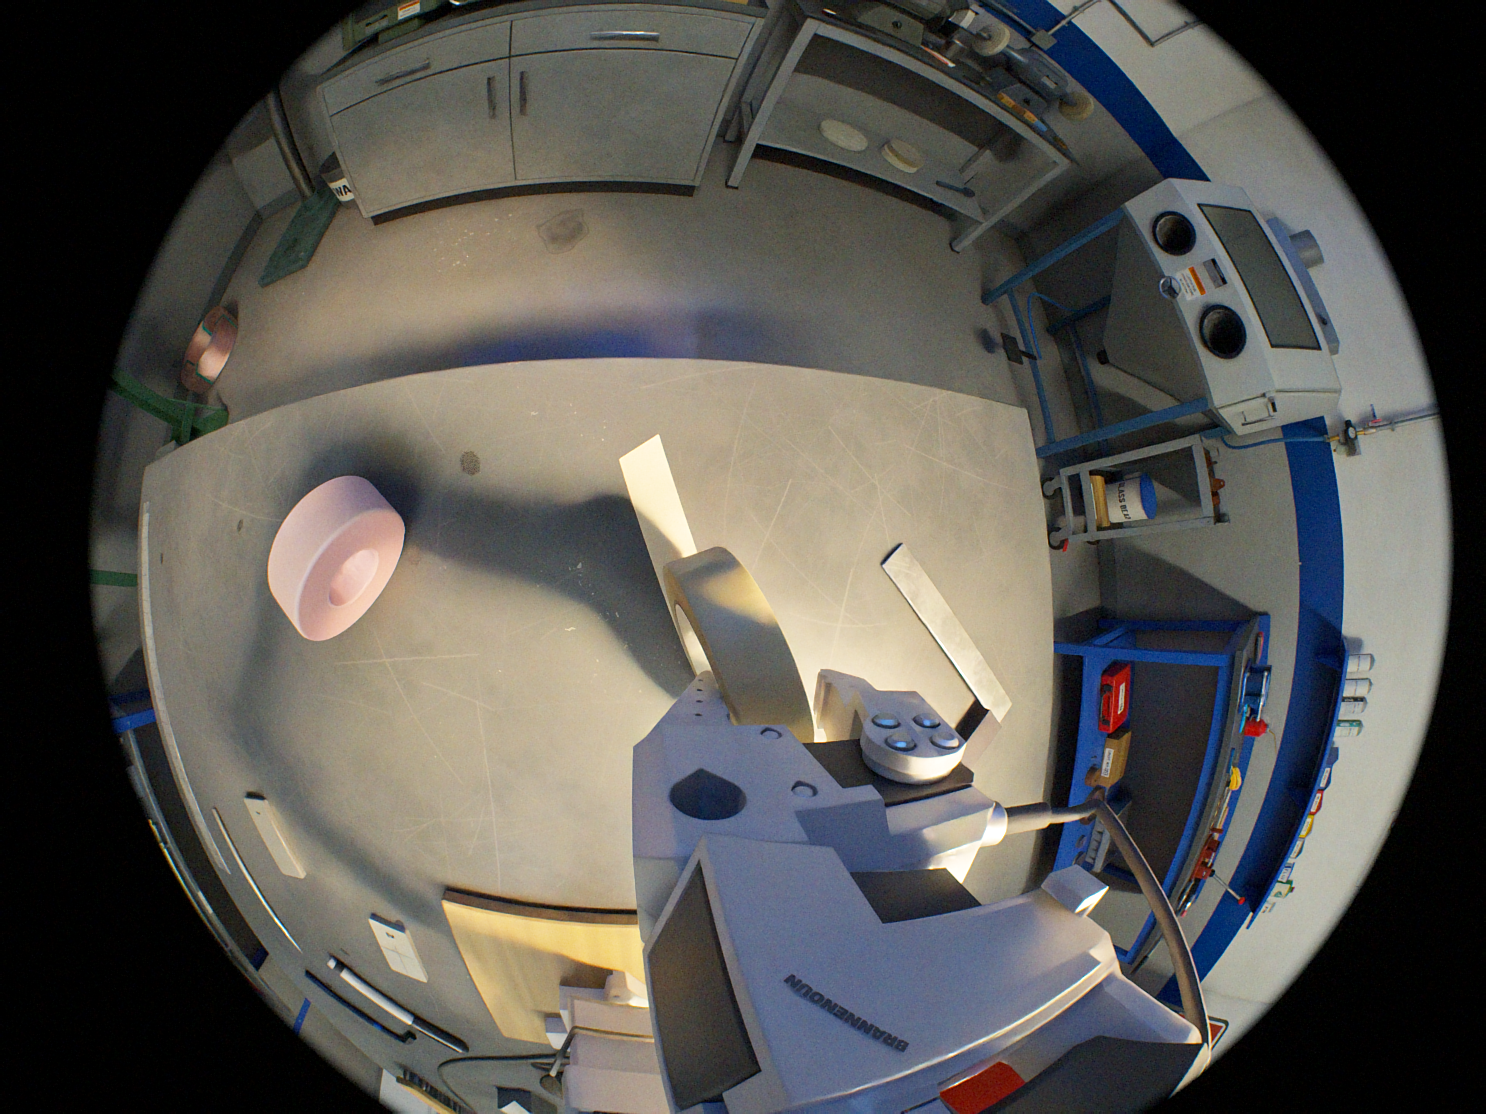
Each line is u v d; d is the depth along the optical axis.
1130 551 1.527
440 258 0.838
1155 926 0.628
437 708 0.151
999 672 0.264
